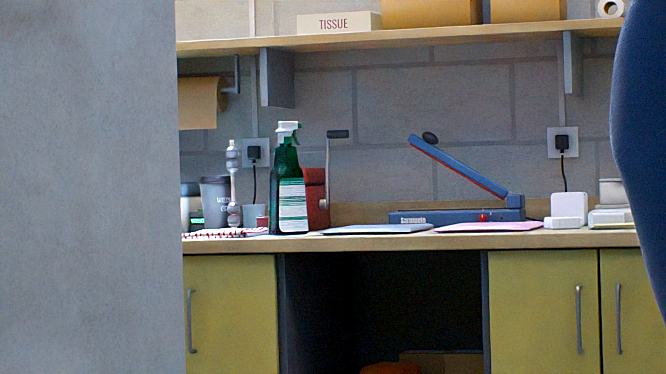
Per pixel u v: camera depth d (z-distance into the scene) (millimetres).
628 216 3990
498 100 4400
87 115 1388
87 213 1386
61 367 1343
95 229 1395
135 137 1462
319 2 4535
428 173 4457
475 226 3846
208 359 3935
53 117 1348
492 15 4171
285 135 4008
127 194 1446
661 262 2260
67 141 1367
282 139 4008
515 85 4387
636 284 3651
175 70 1535
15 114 1297
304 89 4550
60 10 1354
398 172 4480
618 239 3646
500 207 4237
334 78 4526
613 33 4209
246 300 3906
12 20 1293
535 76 4372
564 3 4224
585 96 4336
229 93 4611
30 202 1314
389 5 4230
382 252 4480
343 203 4503
